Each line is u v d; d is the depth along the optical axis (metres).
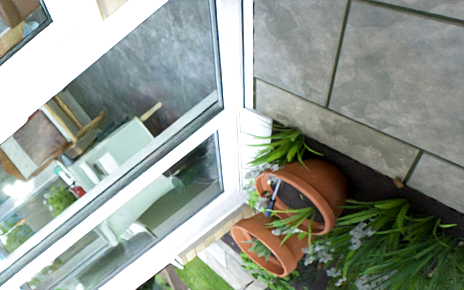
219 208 2.447
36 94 1.251
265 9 1.333
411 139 1.210
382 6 1.020
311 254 1.684
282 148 1.700
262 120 1.633
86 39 1.189
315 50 1.278
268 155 1.732
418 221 1.403
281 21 1.312
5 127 1.268
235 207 2.417
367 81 1.199
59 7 1.119
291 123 1.619
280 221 1.751
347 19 1.123
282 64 1.438
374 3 1.033
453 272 1.414
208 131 1.803
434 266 1.495
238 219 2.468
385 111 1.218
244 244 2.232
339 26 1.152
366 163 1.429
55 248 1.847
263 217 2.014
